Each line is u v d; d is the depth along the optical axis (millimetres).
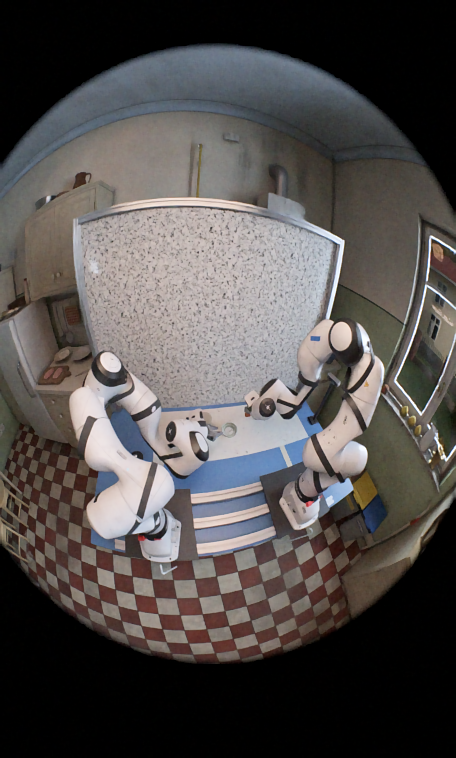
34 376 880
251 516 532
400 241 548
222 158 885
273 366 1013
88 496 1001
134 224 534
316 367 523
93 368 395
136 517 255
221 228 608
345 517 898
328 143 641
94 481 1143
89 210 680
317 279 778
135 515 257
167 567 702
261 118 634
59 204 556
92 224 479
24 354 762
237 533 500
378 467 813
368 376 319
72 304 1189
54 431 1122
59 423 1087
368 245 895
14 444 925
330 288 804
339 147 603
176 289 704
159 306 725
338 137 472
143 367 860
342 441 352
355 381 356
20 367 735
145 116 513
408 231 430
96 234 507
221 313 794
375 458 875
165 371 896
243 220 601
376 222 721
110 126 462
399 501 437
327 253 708
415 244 407
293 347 970
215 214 575
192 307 756
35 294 785
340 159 744
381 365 303
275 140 789
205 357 897
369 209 737
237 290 752
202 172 934
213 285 724
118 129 518
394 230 568
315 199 1115
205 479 701
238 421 986
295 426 954
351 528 688
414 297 595
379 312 930
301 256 707
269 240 656
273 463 770
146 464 346
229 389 1038
